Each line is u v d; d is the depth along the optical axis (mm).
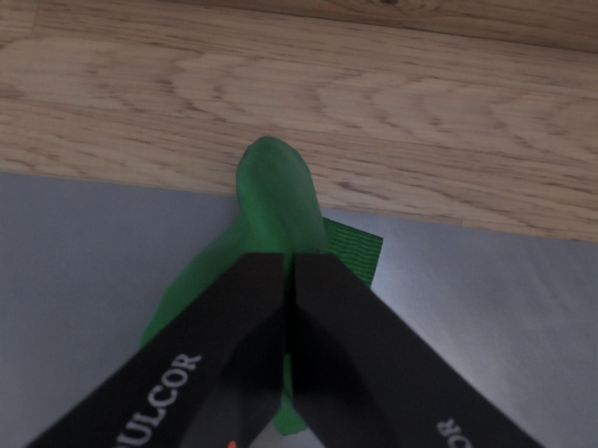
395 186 249
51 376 226
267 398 81
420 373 62
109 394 56
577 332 239
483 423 54
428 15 248
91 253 236
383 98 256
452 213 247
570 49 265
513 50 264
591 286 243
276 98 254
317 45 260
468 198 249
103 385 58
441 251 243
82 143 246
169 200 242
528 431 230
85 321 231
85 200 240
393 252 242
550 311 240
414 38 263
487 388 233
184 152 247
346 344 67
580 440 230
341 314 75
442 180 250
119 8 259
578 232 248
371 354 65
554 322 239
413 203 247
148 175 244
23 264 234
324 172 248
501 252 244
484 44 264
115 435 50
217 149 248
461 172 251
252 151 135
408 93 257
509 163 253
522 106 259
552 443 230
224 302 77
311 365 77
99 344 229
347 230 241
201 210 242
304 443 225
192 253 238
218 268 135
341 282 85
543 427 231
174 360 63
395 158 251
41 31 255
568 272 244
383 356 65
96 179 243
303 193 132
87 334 230
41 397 224
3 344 227
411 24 258
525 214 249
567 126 258
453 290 240
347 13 254
